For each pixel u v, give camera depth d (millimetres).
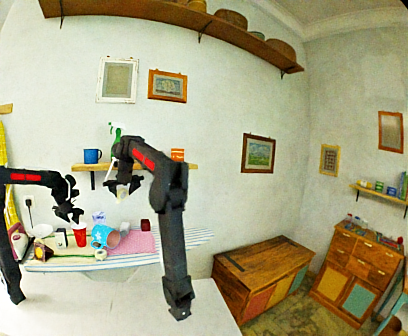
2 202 363
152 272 1319
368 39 530
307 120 1599
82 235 794
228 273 1224
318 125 1532
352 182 1205
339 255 1092
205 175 1273
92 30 766
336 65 1071
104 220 940
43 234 868
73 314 426
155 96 1011
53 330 346
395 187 717
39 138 846
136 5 687
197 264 1455
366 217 1040
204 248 1435
